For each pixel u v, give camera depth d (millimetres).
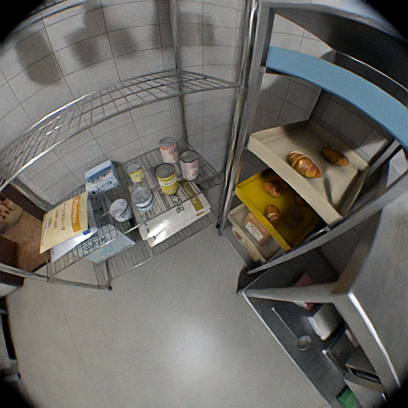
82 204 444
